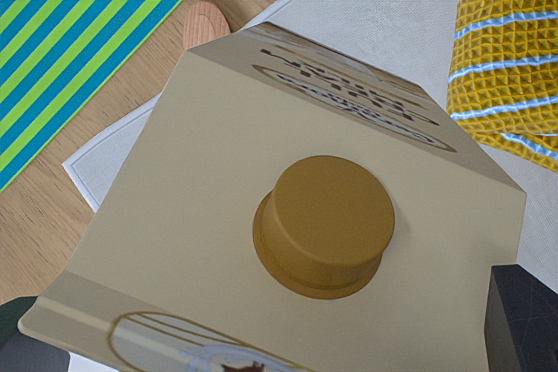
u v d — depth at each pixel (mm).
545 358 114
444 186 159
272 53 225
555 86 509
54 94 642
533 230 559
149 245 136
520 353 115
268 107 158
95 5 632
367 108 192
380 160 158
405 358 138
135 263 134
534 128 520
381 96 236
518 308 121
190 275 136
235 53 189
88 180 636
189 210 142
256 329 134
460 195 158
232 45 203
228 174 148
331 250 133
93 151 635
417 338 140
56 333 114
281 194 136
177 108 152
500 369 127
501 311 123
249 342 132
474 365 140
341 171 141
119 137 629
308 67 230
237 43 212
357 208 138
